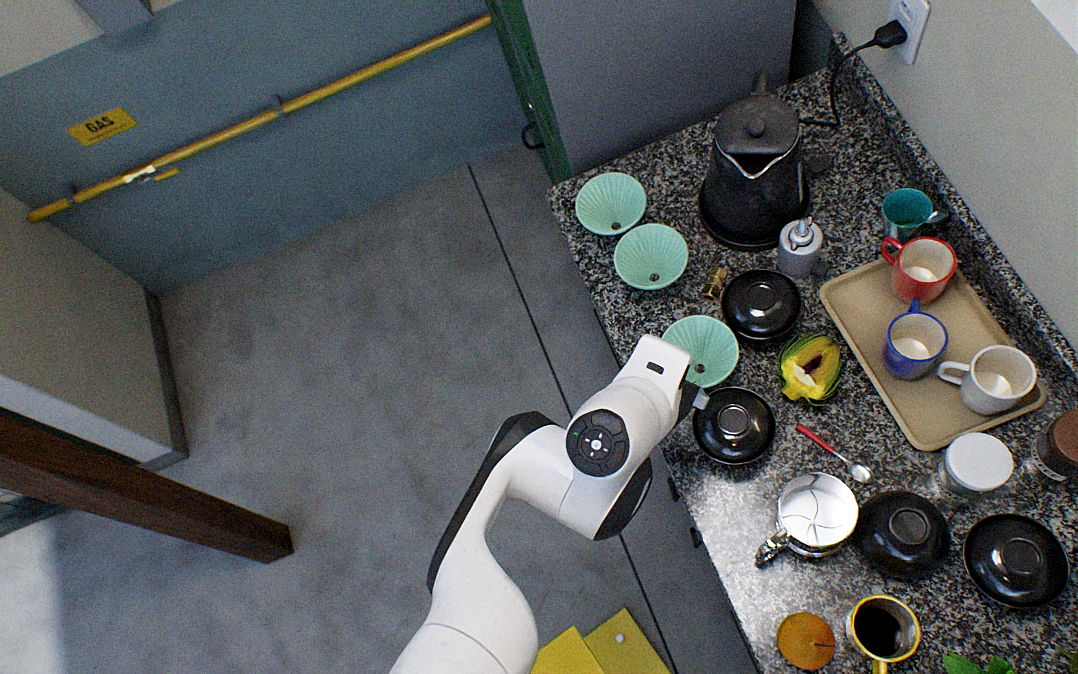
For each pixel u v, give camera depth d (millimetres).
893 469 1265
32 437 1482
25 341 1978
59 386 2027
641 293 1453
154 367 2497
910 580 1206
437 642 779
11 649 2370
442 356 2440
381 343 2496
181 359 2615
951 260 1281
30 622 2388
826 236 1424
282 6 1973
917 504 1170
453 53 2266
